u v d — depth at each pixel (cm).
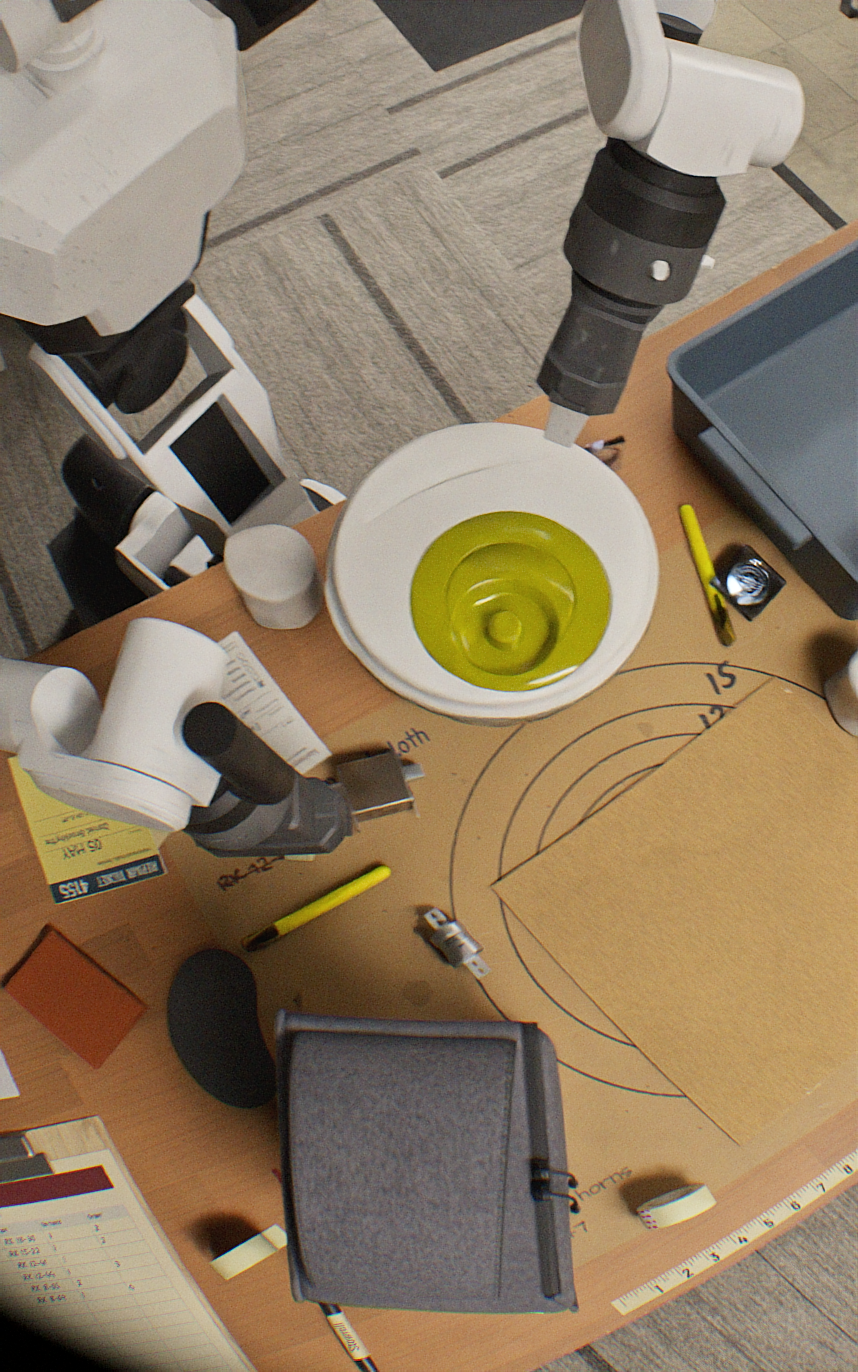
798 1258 108.6
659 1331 99.2
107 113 75.2
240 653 90.0
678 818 83.3
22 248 71.8
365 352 215.6
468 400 210.3
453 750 86.5
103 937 71.1
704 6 76.6
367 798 80.3
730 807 84.1
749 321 107.2
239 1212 56.1
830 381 113.2
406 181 245.4
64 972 67.2
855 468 106.6
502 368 215.5
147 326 100.8
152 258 86.3
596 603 81.2
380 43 274.8
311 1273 34.9
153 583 146.4
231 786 60.8
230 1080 63.0
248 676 88.7
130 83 76.5
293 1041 45.2
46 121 72.8
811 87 273.8
